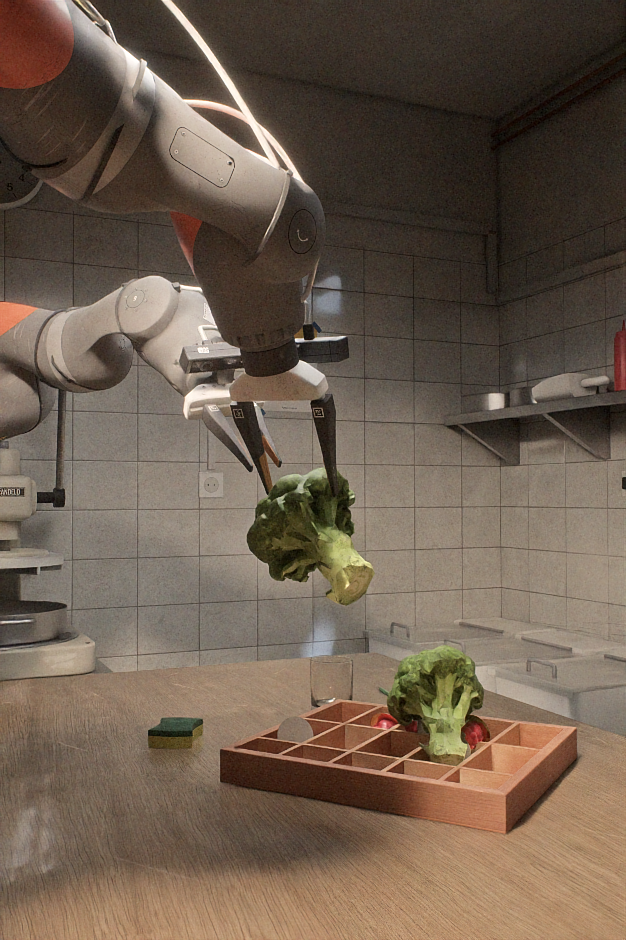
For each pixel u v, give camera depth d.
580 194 3.065
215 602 2.989
